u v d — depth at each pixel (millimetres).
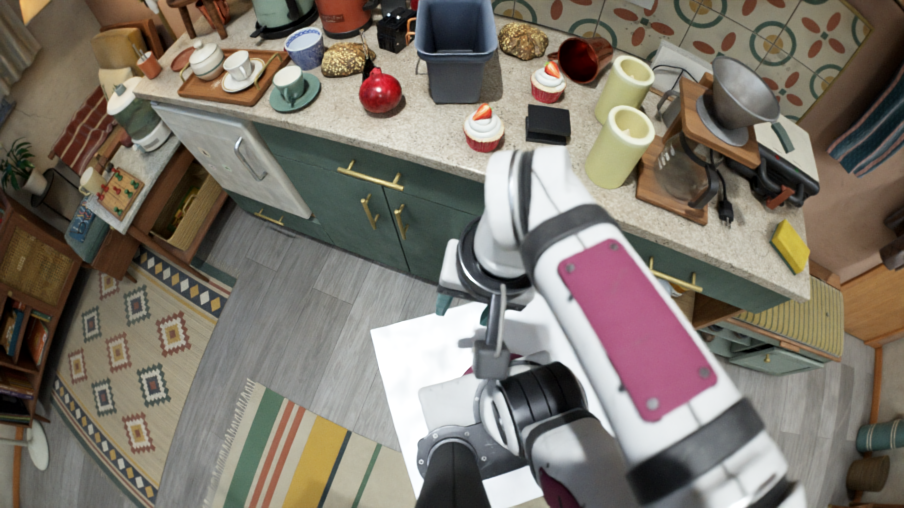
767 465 69
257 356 1319
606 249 151
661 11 596
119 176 959
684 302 963
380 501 1105
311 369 1304
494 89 673
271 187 1042
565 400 297
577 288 145
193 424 1190
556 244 163
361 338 1353
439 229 901
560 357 626
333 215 1094
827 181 691
